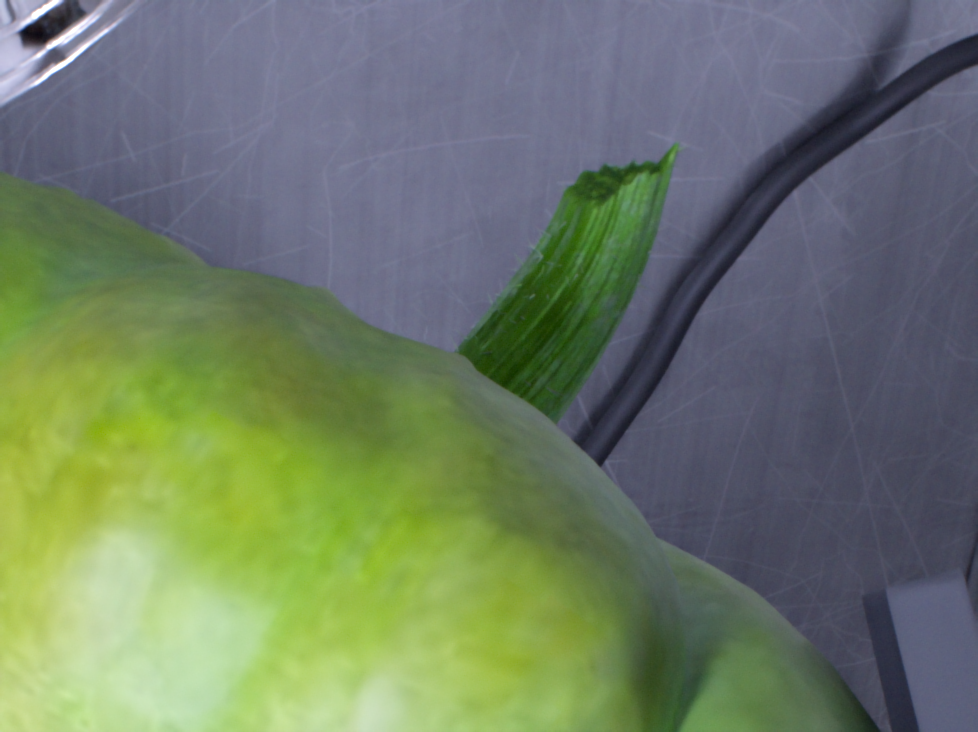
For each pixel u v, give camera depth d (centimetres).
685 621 17.5
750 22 53.9
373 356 16.9
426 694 15.5
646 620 16.1
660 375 58.3
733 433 61.0
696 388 59.7
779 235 57.7
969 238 59.6
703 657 17.2
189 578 15.8
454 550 15.7
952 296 60.6
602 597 15.9
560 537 16.0
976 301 60.9
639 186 21.7
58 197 18.7
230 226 52.8
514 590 15.6
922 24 55.4
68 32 41.1
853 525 64.2
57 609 16.1
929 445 63.4
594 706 15.8
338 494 15.9
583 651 15.7
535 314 22.5
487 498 16.0
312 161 52.5
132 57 49.7
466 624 15.5
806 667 17.3
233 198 52.4
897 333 60.7
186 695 16.0
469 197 54.3
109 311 16.8
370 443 16.2
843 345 60.4
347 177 53.0
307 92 51.4
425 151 53.2
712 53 54.1
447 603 15.6
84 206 18.8
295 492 15.9
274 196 52.7
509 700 15.6
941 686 16.9
